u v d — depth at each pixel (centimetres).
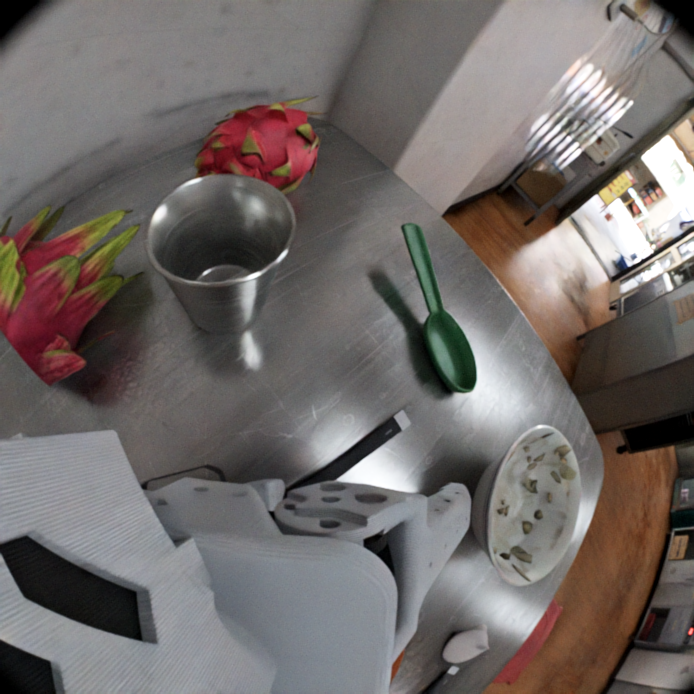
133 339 15.8
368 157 29.1
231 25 13.0
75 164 14.8
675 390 72.4
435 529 6.0
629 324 116.6
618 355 110.4
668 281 138.4
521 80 26.4
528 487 20.8
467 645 14.5
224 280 18.9
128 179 18.6
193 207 13.4
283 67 22.0
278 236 15.0
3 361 11.0
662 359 77.2
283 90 25.6
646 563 145.2
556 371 28.4
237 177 12.9
